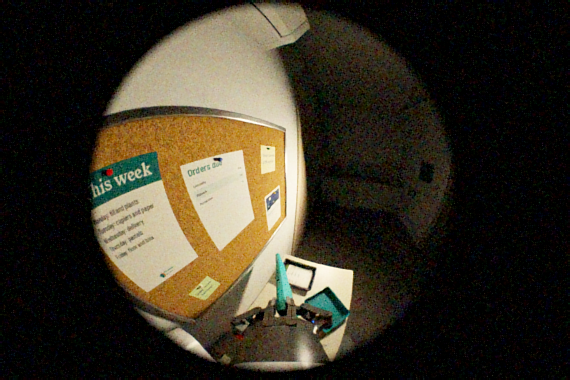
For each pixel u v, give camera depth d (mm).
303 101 733
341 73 798
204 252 168
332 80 1049
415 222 827
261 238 382
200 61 80
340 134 2180
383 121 1546
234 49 117
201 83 111
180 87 82
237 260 265
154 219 86
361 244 1339
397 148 1545
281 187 484
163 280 73
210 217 183
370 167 2185
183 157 124
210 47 72
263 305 390
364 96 1179
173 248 109
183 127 111
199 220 162
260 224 363
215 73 122
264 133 306
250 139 257
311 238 1746
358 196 2210
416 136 774
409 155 1165
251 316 71
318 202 2959
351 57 414
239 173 243
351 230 1728
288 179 591
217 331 135
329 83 1163
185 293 103
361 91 1060
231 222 237
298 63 548
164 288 67
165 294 62
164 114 74
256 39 137
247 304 356
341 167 2717
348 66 595
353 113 1967
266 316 66
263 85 264
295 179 718
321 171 3086
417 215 811
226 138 192
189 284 119
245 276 328
